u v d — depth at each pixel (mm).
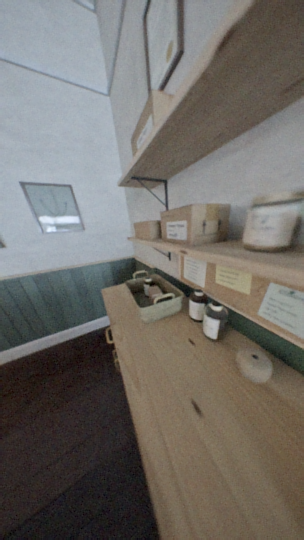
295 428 262
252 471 221
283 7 140
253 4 136
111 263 1436
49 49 841
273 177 312
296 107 257
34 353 1323
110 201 1259
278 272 172
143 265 1320
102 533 523
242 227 403
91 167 1117
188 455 240
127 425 802
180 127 305
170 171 557
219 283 522
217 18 330
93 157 1103
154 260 1068
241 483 211
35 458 707
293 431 259
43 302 1248
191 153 423
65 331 1426
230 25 153
